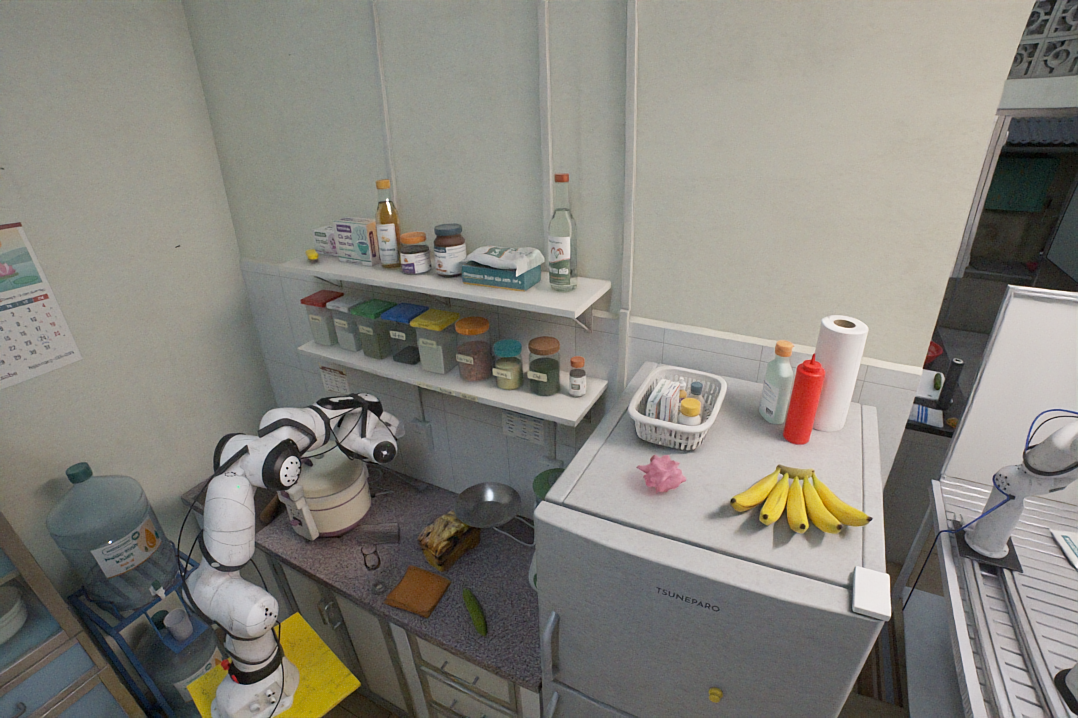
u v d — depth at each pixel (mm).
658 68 1147
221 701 1208
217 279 2059
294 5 1506
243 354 2234
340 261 1659
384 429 1671
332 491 1746
